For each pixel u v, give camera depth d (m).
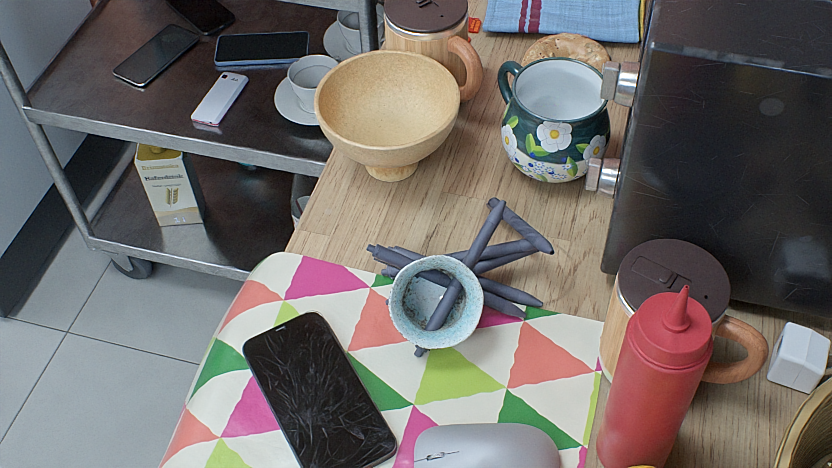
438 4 0.838
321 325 0.735
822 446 0.646
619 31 0.951
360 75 0.842
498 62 0.949
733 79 0.565
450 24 0.819
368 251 0.795
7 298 1.818
